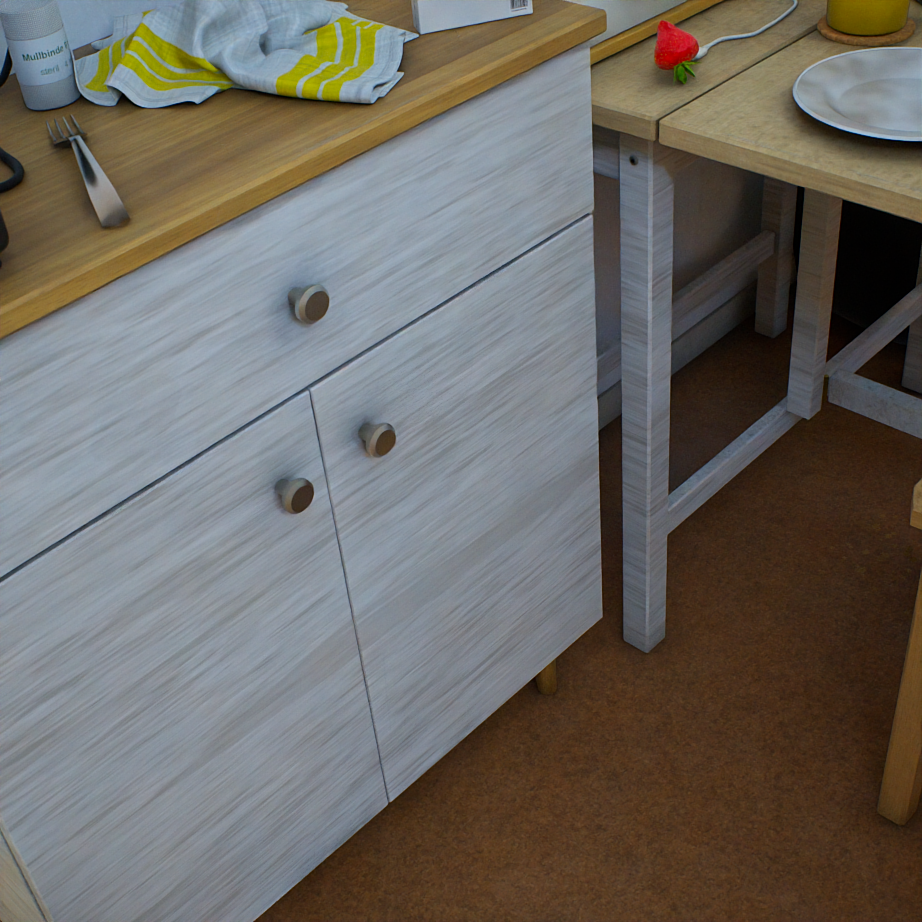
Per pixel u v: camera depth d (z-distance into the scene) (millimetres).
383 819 1506
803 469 1925
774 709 1581
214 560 1029
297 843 1265
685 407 2068
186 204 878
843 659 1632
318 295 962
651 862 1430
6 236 815
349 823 1319
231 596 1060
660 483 1512
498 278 1151
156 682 1035
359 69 1021
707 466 1636
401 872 1448
